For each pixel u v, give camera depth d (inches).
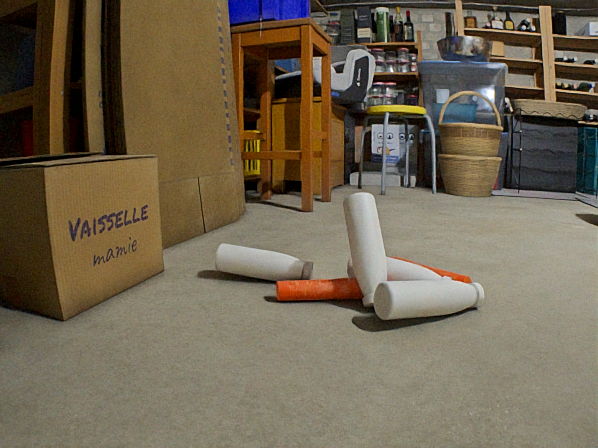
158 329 21.72
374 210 26.26
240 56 61.62
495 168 80.55
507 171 97.89
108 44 34.39
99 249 24.85
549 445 10.90
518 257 35.32
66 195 21.69
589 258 33.41
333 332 21.79
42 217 20.40
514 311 23.07
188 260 35.95
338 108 95.87
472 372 16.68
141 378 16.48
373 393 15.78
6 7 34.45
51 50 31.85
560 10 96.97
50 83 32.46
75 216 22.55
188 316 23.73
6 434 11.20
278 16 59.83
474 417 13.33
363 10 111.05
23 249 21.54
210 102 49.37
